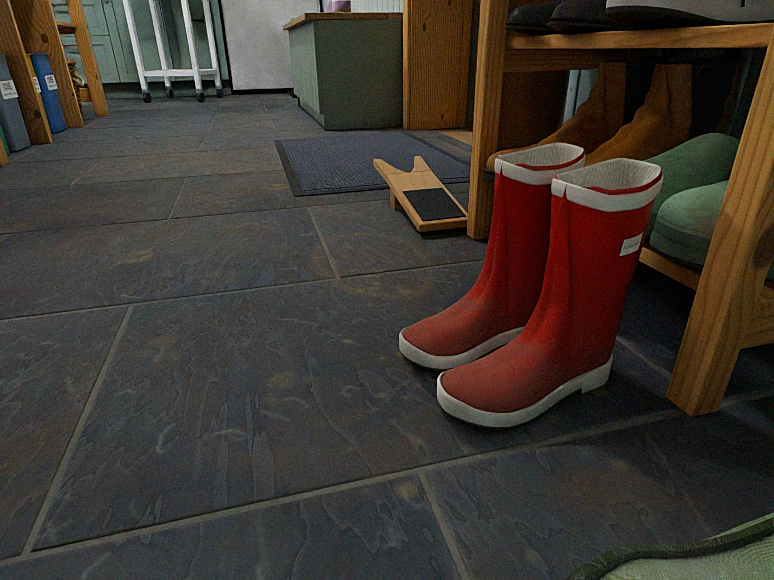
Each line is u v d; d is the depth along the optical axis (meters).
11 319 0.675
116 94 3.820
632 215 0.413
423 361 0.536
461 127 2.182
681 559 0.220
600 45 0.576
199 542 0.362
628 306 0.676
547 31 0.683
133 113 2.914
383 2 2.301
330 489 0.406
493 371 0.478
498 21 0.759
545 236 0.521
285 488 0.405
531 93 0.922
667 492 0.395
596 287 0.444
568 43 0.632
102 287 0.758
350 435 0.459
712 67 0.635
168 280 0.778
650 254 0.542
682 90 0.646
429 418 0.479
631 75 0.744
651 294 0.707
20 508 0.392
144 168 1.529
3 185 1.360
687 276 0.497
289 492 0.401
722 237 0.414
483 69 0.789
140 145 1.909
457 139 1.935
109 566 0.346
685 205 0.466
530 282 0.548
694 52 0.753
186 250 0.894
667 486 0.401
